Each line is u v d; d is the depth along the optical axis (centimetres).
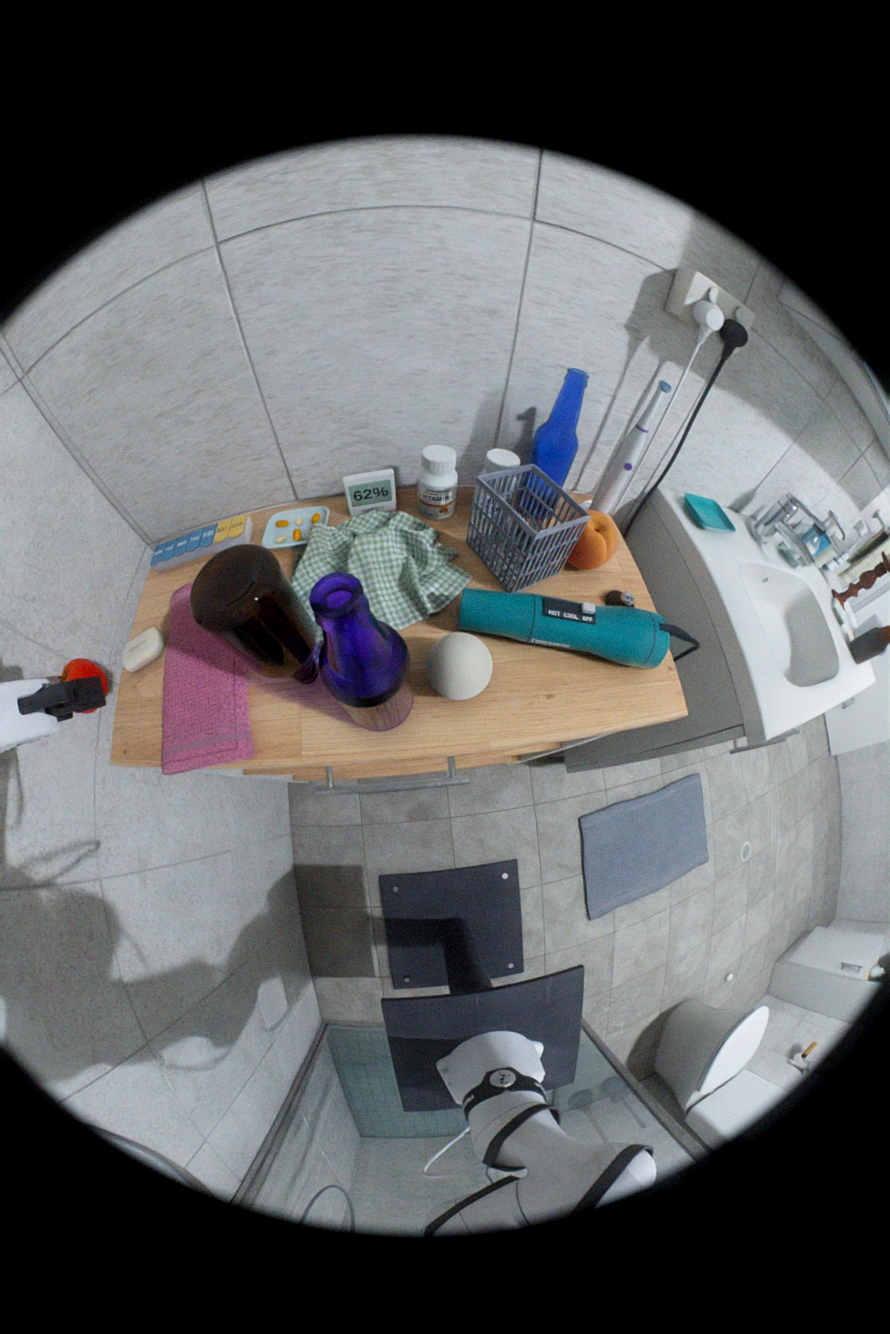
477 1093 19.9
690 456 33.1
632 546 53.0
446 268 13.5
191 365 18.6
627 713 33.2
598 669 34.9
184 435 27.2
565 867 97.2
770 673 29.5
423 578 38.3
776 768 103.0
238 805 71.5
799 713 27.5
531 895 94.5
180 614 36.4
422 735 32.7
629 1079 28.2
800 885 77.4
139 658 33.4
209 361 19.1
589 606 29.8
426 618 36.8
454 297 17.0
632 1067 57.3
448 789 107.0
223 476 35.7
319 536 37.5
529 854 99.3
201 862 51.0
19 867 13.2
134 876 32.4
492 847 100.5
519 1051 27.7
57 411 13.2
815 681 36.1
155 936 31.3
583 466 39.8
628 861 95.6
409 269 13.6
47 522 20.0
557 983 35.2
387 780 108.0
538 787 106.7
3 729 10.0
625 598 35.1
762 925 75.1
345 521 40.7
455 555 38.7
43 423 12.7
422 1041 32.1
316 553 37.3
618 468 30.4
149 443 25.8
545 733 32.6
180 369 18.4
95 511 28.6
